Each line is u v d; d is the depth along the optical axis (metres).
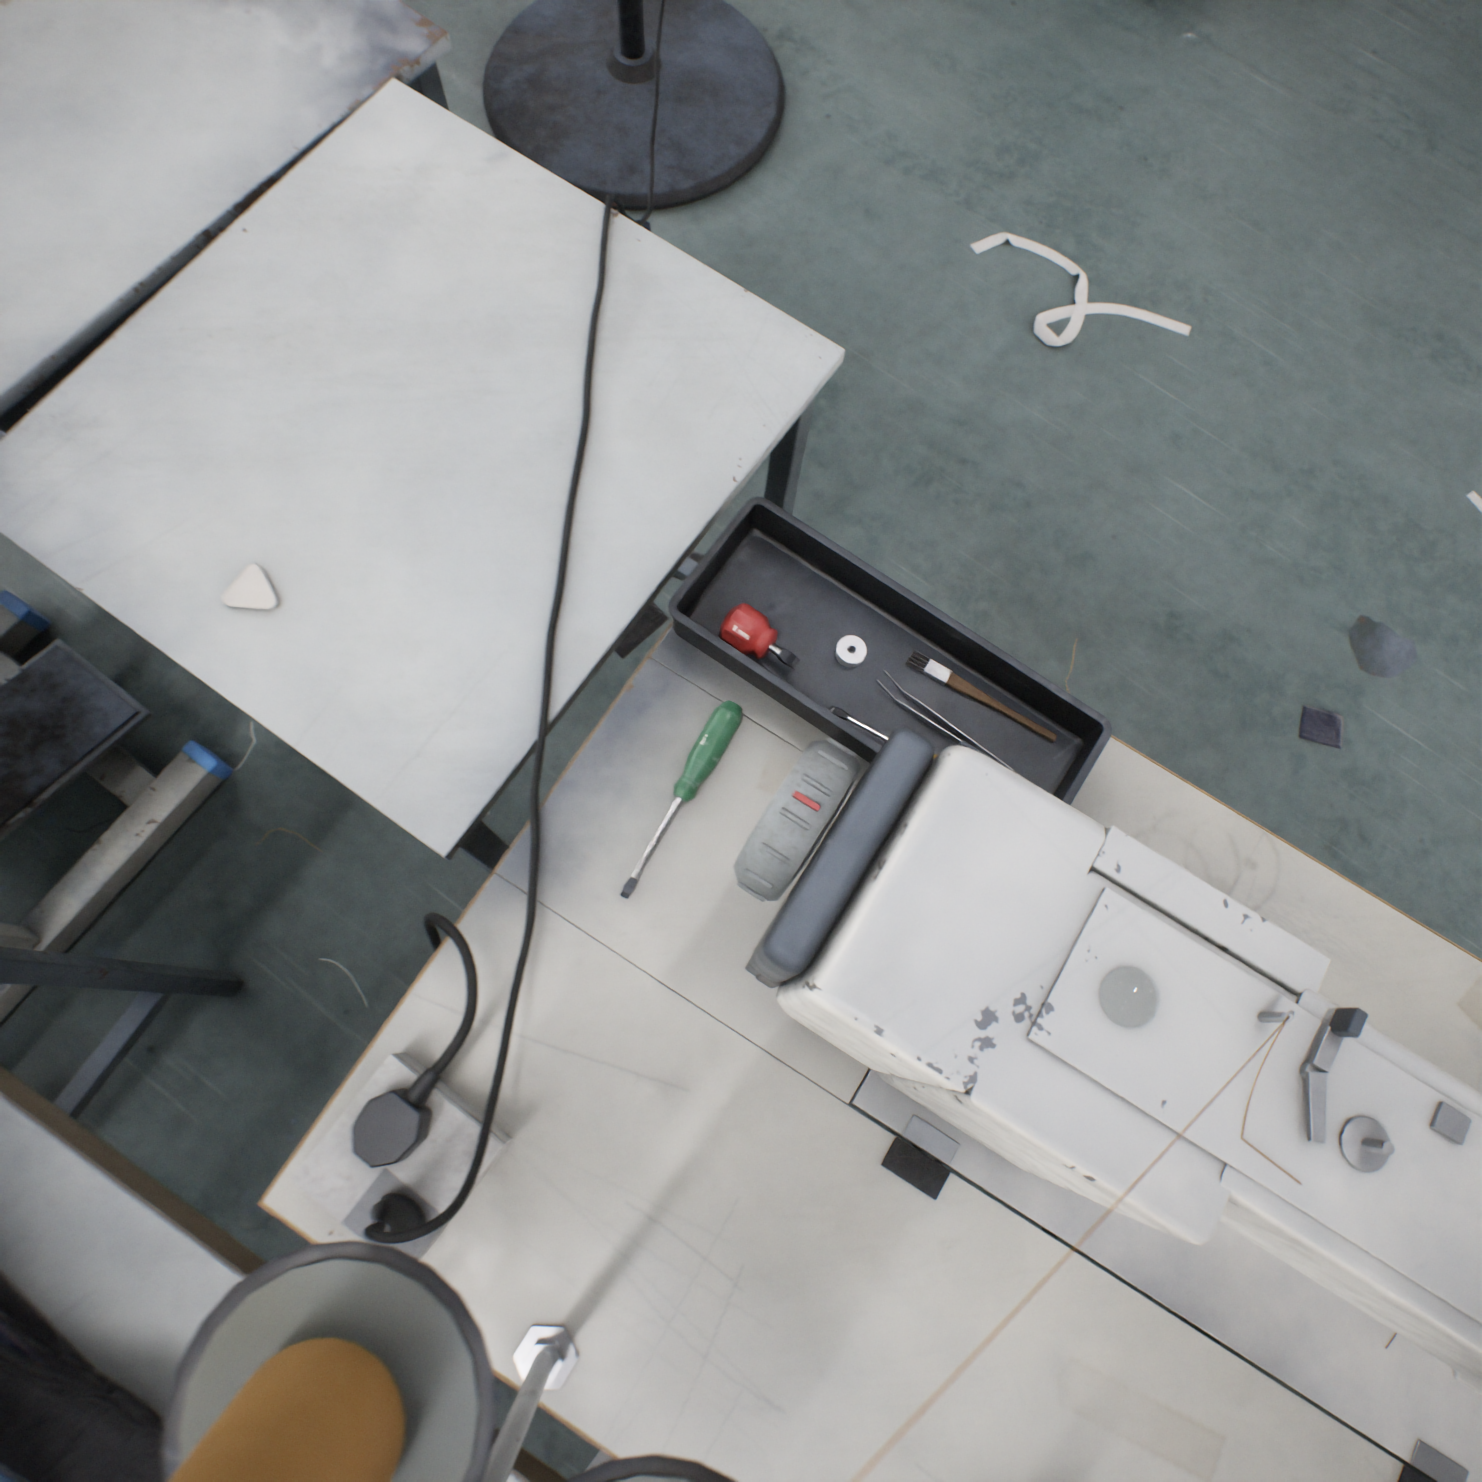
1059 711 0.696
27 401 0.781
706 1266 0.603
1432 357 1.774
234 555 0.721
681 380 0.787
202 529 0.725
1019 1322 0.605
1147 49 1.939
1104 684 1.552
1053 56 1.916
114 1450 0.510
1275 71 1.946
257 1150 1.287
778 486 0.978
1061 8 1.955
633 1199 0.611
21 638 1.424
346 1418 0.296
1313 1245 0.413
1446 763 1.554
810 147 1.812
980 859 0.451
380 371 0.772
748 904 0.666
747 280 1.719
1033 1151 0.454
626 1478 0.336
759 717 0.703
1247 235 1.823
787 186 1.783
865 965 0.435
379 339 0.780
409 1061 0.611
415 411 0.764
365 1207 0.569
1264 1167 0.417
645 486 0.759
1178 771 1.520
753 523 0.730
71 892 1.300
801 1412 0.584
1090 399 1.698
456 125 0.844
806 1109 0.632
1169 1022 0.431
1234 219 1.832
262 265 0.792
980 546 1.604
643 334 0.797
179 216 0.800
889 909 0.443
